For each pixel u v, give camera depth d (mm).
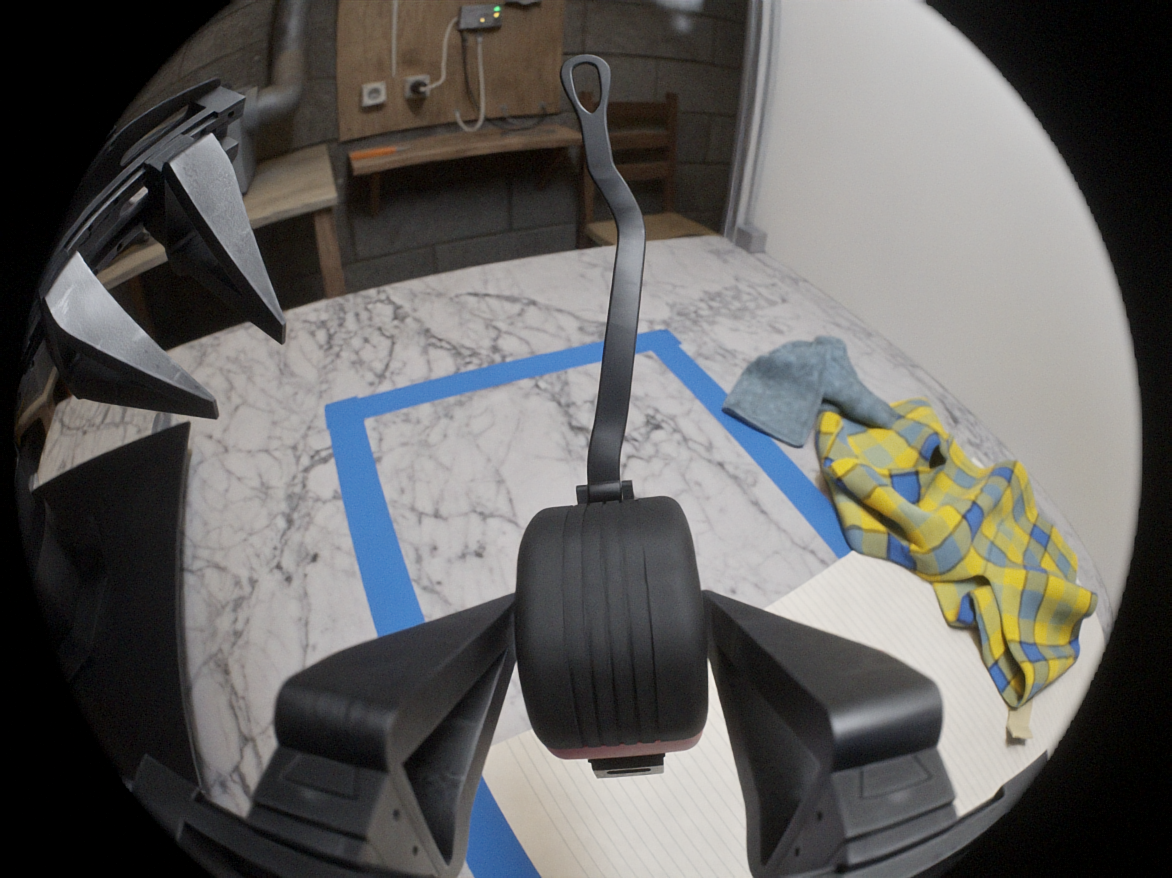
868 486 439
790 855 66
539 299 718
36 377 692
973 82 377
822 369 542
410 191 1490
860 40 518
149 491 396
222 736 286
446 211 1585
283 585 388
